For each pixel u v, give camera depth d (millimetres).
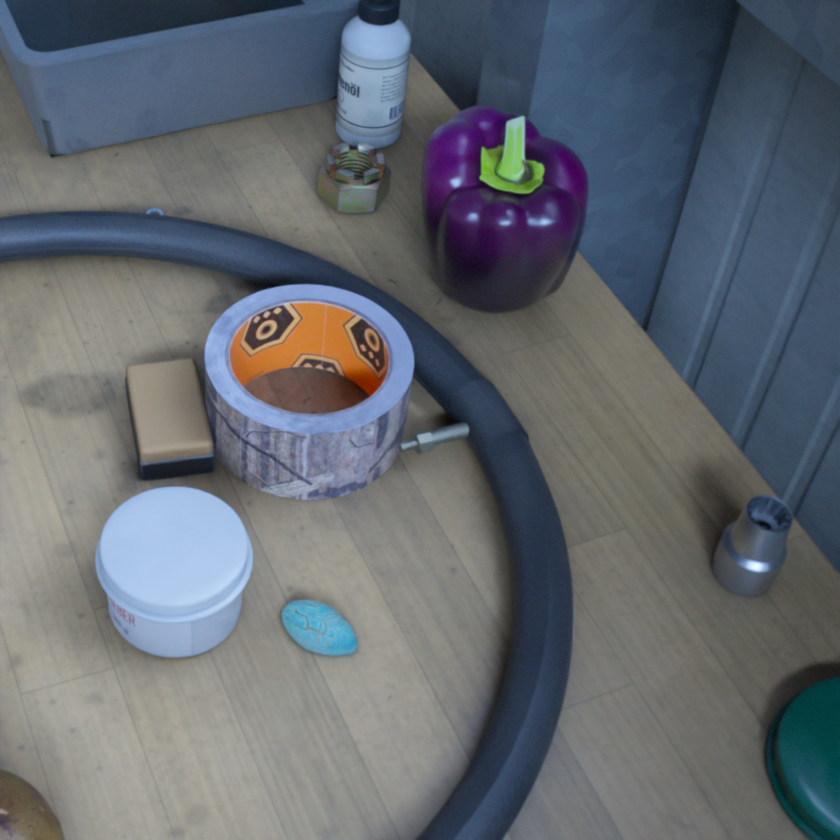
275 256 741
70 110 821
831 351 803
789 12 579
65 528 637
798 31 576
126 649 587
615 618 595
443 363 680
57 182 832
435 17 1224
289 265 737
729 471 656
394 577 614
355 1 826
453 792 517
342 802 533
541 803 530
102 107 828
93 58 797
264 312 677
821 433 832
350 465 635
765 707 558
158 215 768
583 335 729
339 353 698
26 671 579
